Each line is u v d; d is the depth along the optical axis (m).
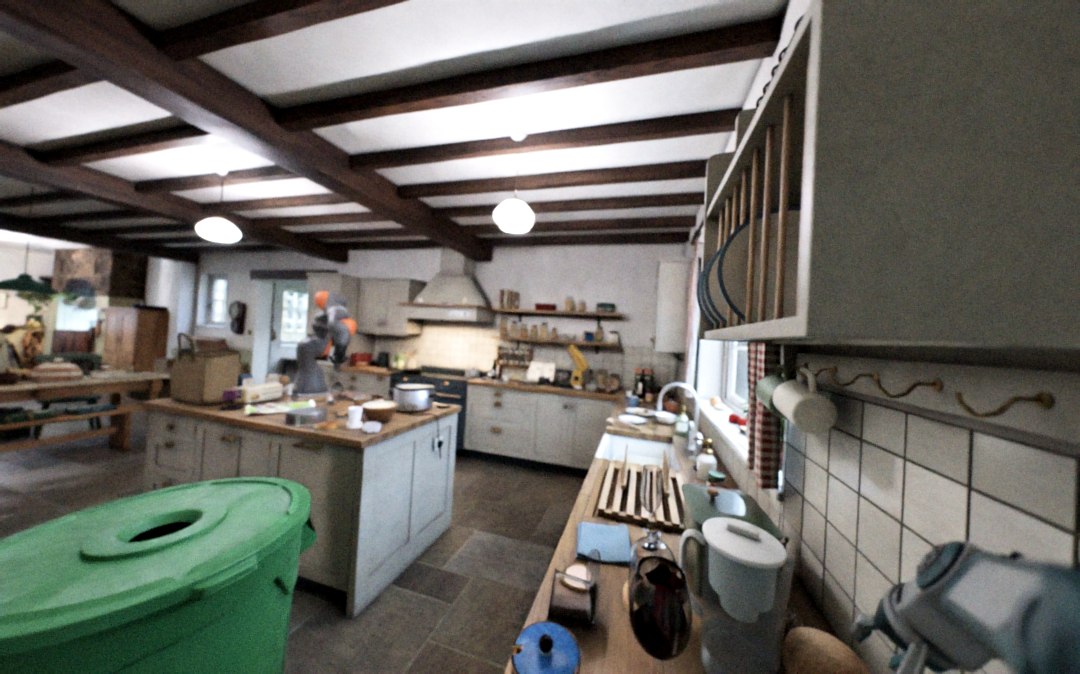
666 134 1.680
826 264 0.300
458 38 1.292
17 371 3.101
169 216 3.150
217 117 1.555
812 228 0.304
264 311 5.611
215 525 0.950
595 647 0.590
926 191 0.281
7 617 0.631
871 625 0.395
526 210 1.799
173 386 2.098
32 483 2.655
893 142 0.289
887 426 0.538
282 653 1.071
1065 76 0.260
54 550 0.820
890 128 0.290
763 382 0.814
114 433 3.411
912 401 0.462
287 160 1.925
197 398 2.024
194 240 4.770
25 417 2.828
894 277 0.286
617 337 3.721
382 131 1.936
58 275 6.373
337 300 2.545
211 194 3.091
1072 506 0.305
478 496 2.865
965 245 0.273
